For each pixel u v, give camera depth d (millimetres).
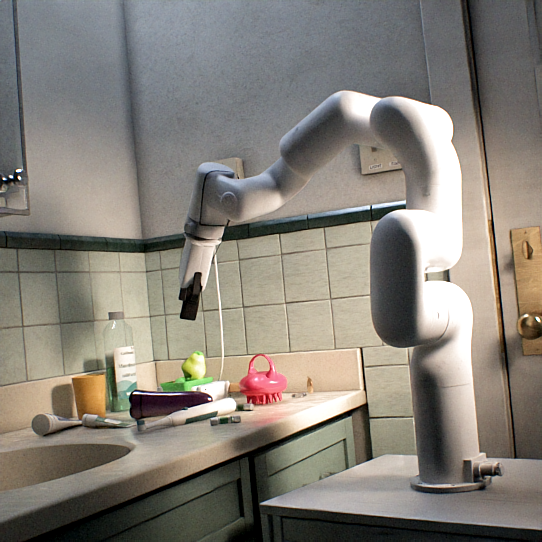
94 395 1613
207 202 1494
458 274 1630
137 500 1048
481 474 1179
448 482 1186
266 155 1853
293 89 1820
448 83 1636
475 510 1063
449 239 1185
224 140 1904
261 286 1849
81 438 1360
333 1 1774
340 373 1748
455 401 1190
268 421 1369
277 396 1756
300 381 1792
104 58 1946
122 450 1270
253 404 1644
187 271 1540
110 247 1876
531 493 1120
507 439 1587
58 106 1780
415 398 1222
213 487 1211
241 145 1883
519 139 1592
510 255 1602
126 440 1294
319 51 1790
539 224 1576
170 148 1974
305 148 1346
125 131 1994
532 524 971
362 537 1110
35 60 1726
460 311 1206
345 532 1127
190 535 1157
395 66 1709
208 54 1923
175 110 1967
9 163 1442
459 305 1207
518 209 1594
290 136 1365
